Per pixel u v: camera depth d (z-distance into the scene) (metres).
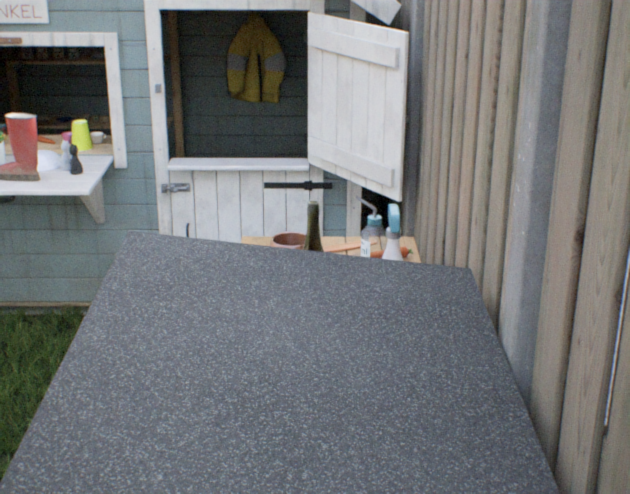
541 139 1.491
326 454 1.314
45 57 4.905
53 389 1.382
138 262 1.842
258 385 1.465
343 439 1.354
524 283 1.588
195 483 1.217
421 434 1.392
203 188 3.745
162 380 1.443
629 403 1.111
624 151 1.130
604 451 1.256
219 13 4.953
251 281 1.824
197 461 1.262
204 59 5.046
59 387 1.389
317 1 3.469
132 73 3.586
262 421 1.372
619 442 1.146
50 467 1.211
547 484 1.313
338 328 1.682
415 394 1.499
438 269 2.000
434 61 2.881
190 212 3.784
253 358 1.542
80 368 1.446
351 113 3.373
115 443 1.277
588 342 1.275
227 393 1.432
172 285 1.764
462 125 2.370
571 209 1.359
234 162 3.700
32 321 3.840
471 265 2.207
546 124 1.482
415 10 3.194
